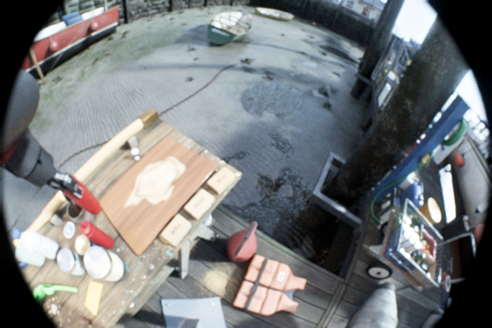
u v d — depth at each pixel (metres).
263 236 1.493
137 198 0.669
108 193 0.650
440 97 0.675
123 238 0.577
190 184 0.750
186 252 0.863
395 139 1.128
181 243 0.625
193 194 0.743
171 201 0.694
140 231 0.599
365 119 4.528
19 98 0.073
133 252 0.558
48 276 0.359
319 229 2.552
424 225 1.161
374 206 1.825
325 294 1.228
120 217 0.609
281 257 1.405
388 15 2.852
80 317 0.326
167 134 0.903
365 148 1.451
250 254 1.186
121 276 0.483
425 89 0.735
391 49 3.664
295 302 1.134
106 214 0.599
